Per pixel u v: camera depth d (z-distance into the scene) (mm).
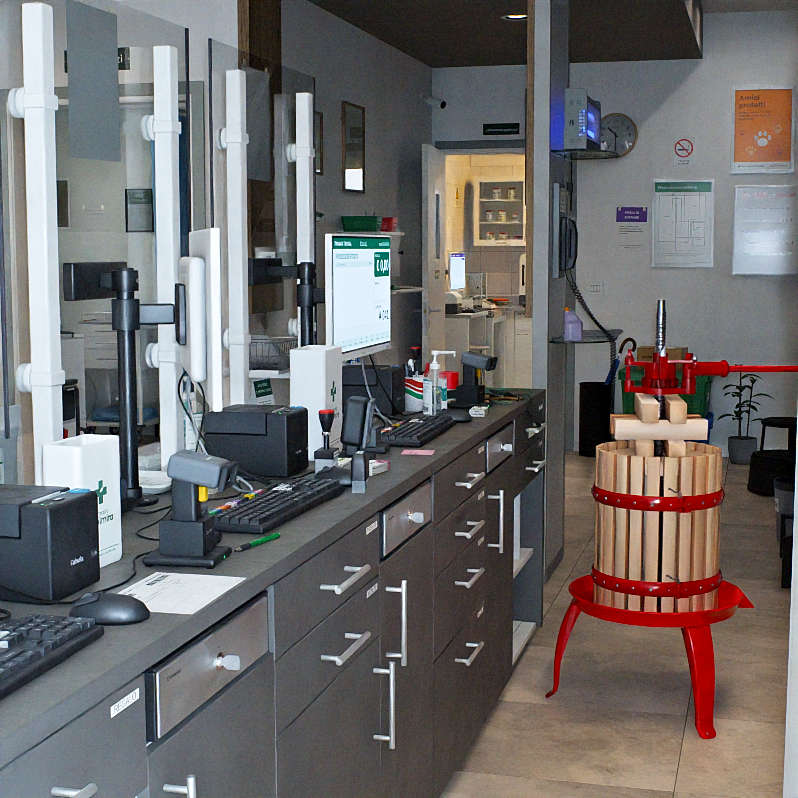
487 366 4103
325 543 2356
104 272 2592
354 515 2521
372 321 3646
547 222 5501
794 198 8851
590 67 9120
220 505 2589
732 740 3865
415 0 6838
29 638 1641
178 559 2077
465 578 3516
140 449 9544
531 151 5656
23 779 1394
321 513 2510
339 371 3239
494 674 3953
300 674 2250
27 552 1850
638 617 3920
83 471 2016
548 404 5637
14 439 2450
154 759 1703
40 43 2302
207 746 1870
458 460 3393
